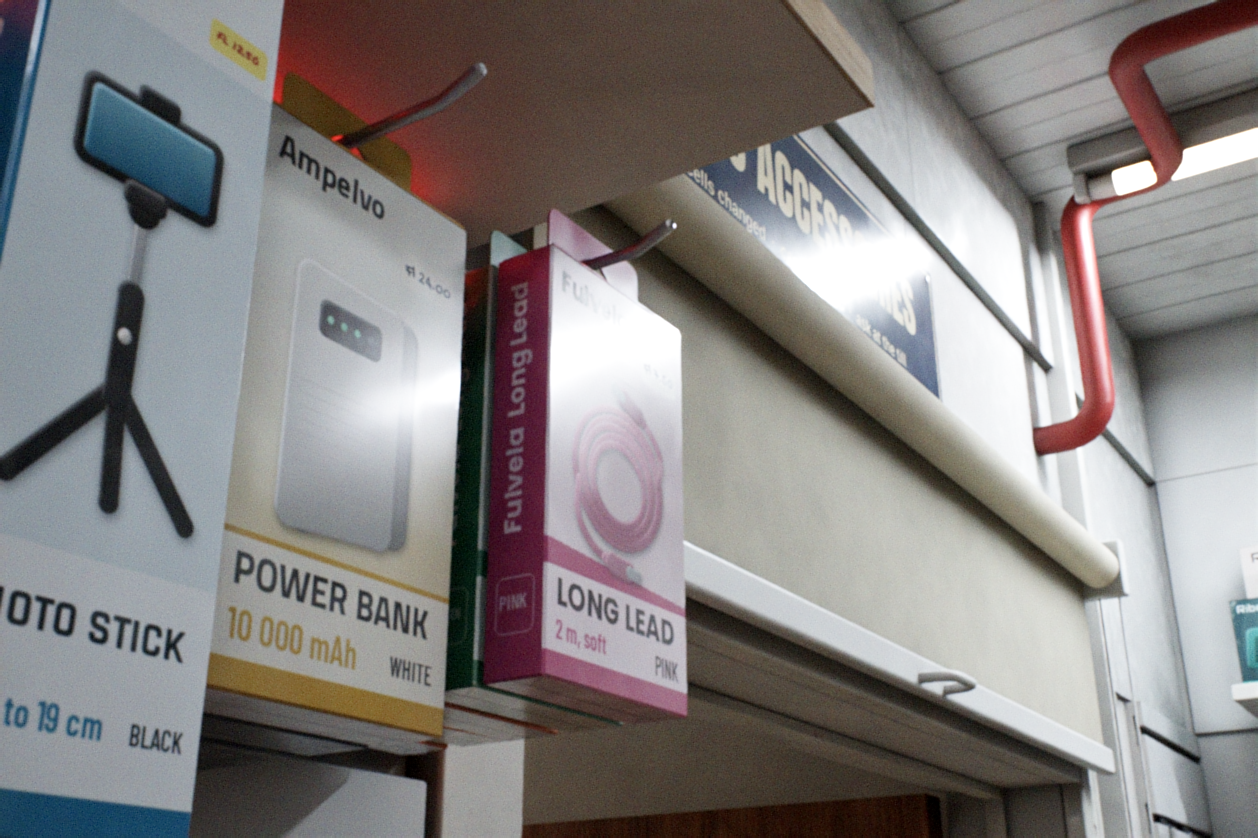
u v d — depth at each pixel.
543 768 1.843
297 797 0.514
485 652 0.434
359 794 0.541
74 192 0.279
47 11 0.283
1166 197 1.719
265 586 0.357
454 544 0.456
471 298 0.489
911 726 1.077
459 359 0.448
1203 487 1.975
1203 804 1.815
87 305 0.275
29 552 0.253
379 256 0.425
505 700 0.453
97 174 0.285
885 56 1.341
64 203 0.276
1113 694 1.414
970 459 1.115
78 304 0.274
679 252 0.791
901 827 1.401
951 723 1.096
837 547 0.935
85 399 0.270
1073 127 1.580
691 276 0.836
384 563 0.397
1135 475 1.963
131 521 0.273
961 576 1.136
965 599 1.132
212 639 0.339
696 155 0.591
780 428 0.898
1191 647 1.915
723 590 0.768
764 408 0.884
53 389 0.265
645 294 0.783
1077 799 1.361
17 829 0.239
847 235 1.179
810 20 0.515
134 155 0.294
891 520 1.030
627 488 0.483
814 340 0.904
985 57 1.462
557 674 0.425
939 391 1.299
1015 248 1.611
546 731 0.506
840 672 0.940
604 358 0.488
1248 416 1.973
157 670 0.271
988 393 1.434
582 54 0.527
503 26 0.512
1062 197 1.719
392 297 0.426
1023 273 1.617
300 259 0.395
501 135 0.577
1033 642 1.265
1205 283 1.927
